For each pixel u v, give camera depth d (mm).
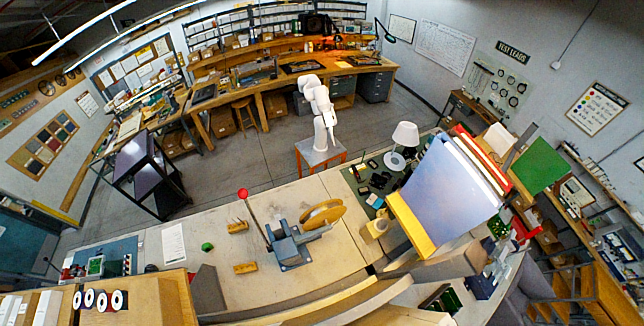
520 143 703
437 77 2888
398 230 940
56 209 904
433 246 456
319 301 621
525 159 525
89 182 1799
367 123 2981
